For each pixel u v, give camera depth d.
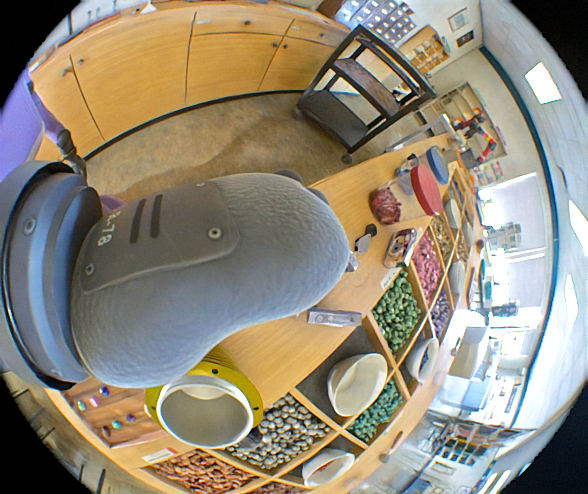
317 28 0.711
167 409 0.098
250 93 1.282
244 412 0.125
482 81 1.617
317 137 1.572
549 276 1.717
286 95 1.523
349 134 1.496
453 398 2.617
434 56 1.708
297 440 0.231
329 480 0.185
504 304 2.215
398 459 1.481
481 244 0.790
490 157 2.603
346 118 1.541
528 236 2.329
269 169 1.297
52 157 0.328
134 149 0.866
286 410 0.230
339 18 0.782
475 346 0.972
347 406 0.263
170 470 0.096
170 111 0.893
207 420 0.125
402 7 0.578
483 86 1.686
